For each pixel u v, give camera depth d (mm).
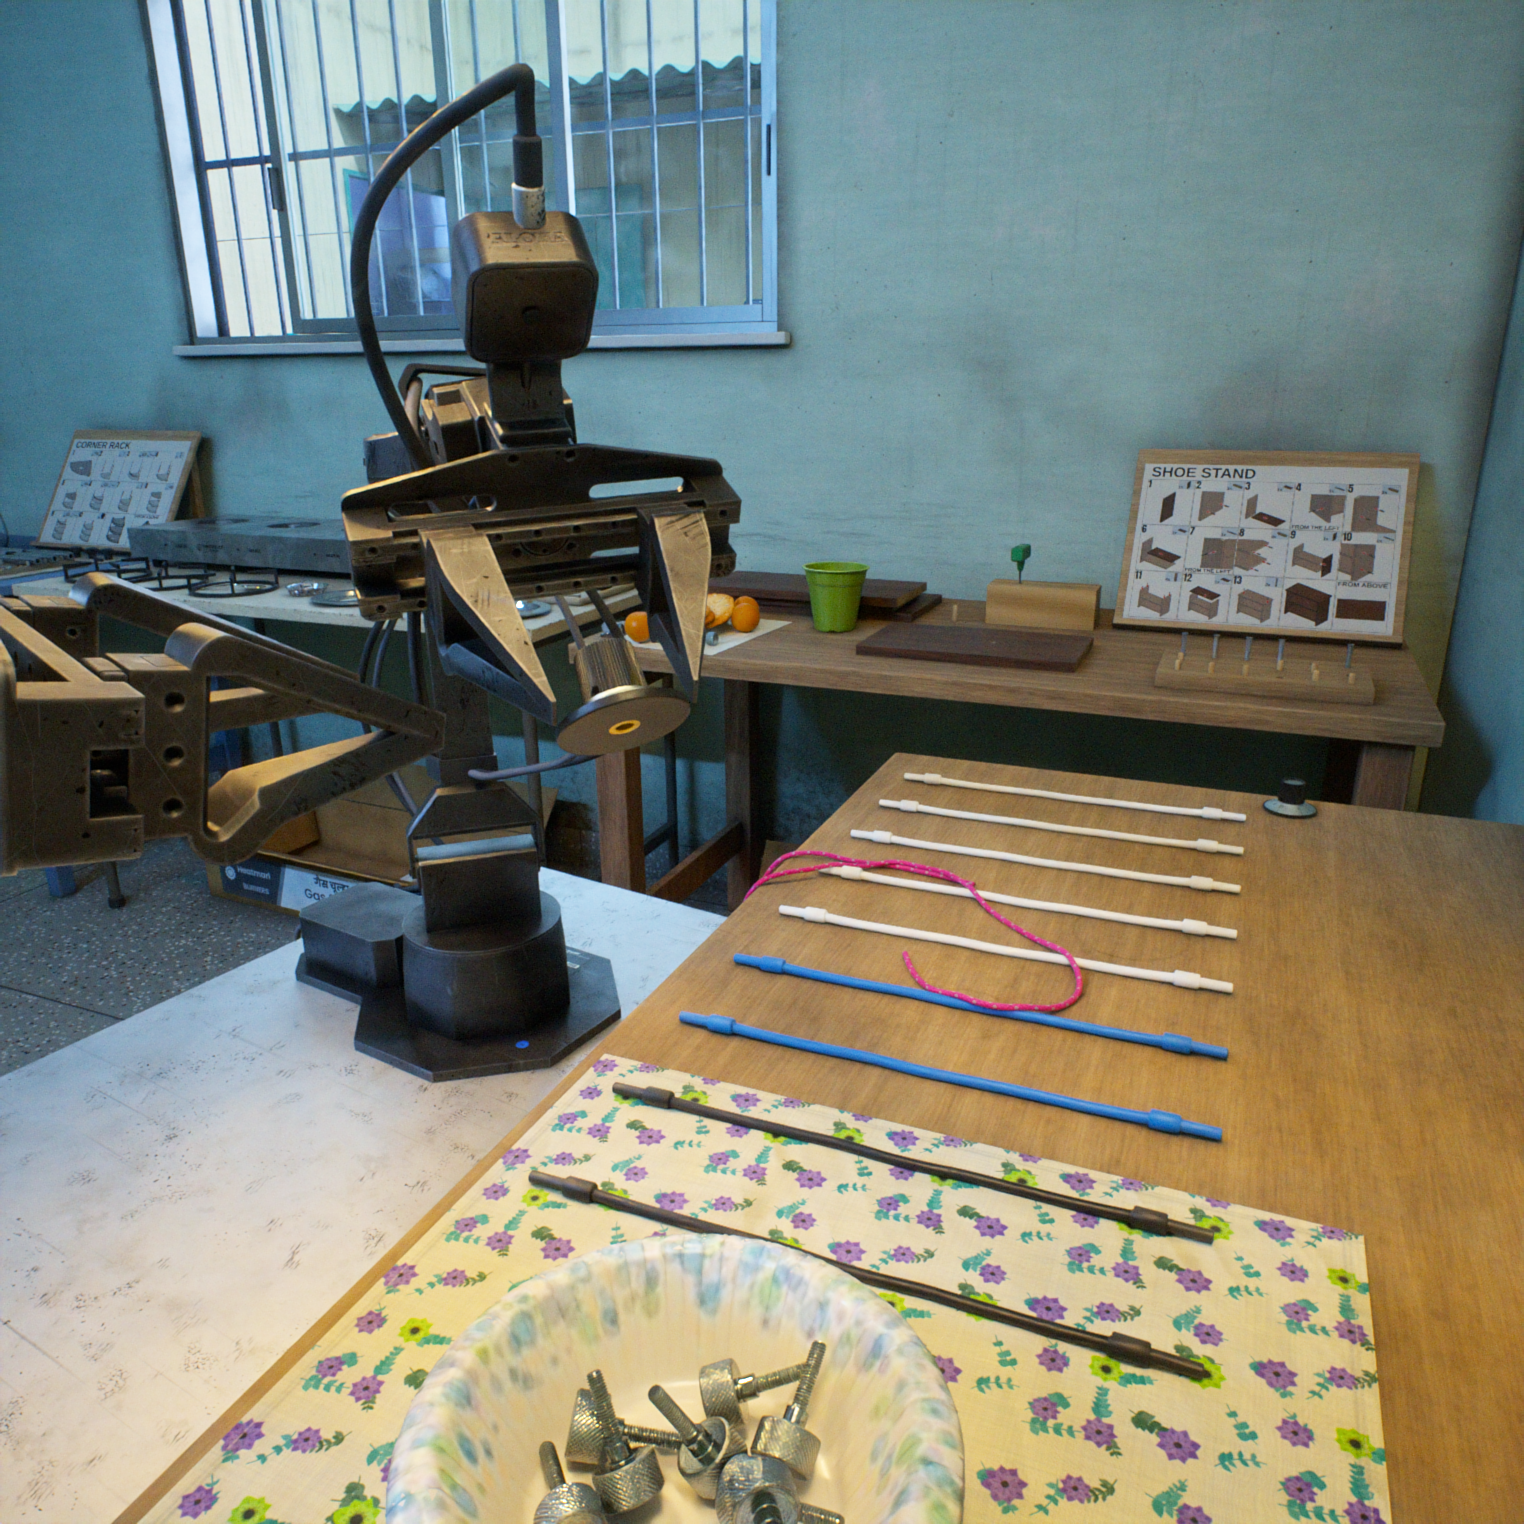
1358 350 1965
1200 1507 422
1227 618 1970
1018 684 1680
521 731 2885
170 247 2867
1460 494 1969
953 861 990
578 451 448
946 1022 742
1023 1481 432
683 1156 615
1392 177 1876
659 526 426
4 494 3358
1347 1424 455
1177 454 2074
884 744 2516
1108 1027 723
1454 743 1863
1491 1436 450
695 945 1050
